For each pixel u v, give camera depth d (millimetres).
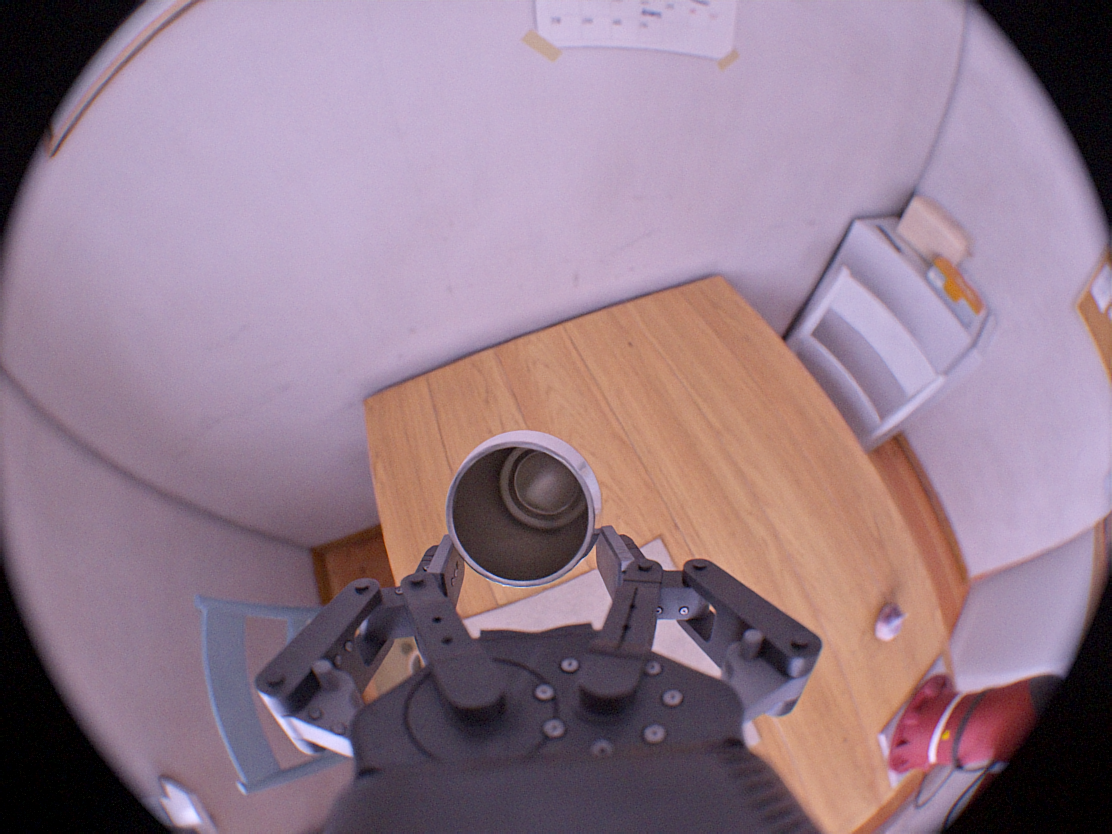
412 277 450
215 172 194
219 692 211
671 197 504
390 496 479
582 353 599
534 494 233
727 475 472
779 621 66
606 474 486
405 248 408
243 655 303
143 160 112
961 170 436
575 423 530
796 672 51
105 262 142
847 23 199
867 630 313
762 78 329
